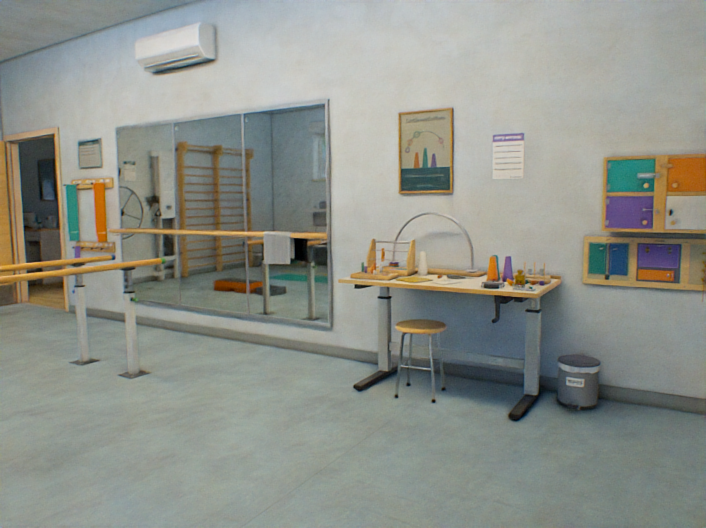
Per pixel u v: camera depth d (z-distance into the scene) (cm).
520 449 281.7
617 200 322.7
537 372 345.9
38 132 653.3
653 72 318.8
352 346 448.5
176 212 537.5
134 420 324.5
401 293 420.5
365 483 249.9
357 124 425.9
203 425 317.3
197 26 475.9
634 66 323.7
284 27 452.5
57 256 908.6
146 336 533.1
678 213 306.7
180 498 237.3
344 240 442.4
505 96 365.4
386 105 411.5
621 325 342.0
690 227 304.2
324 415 331.5
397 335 425.9
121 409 342.1
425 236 405.6
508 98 364.5
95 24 557.1
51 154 922.1
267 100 468.9
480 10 368.0
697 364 321.7
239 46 479.2
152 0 495.7
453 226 393.6
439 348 368.4
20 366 433.6
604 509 223.9
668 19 311.7
